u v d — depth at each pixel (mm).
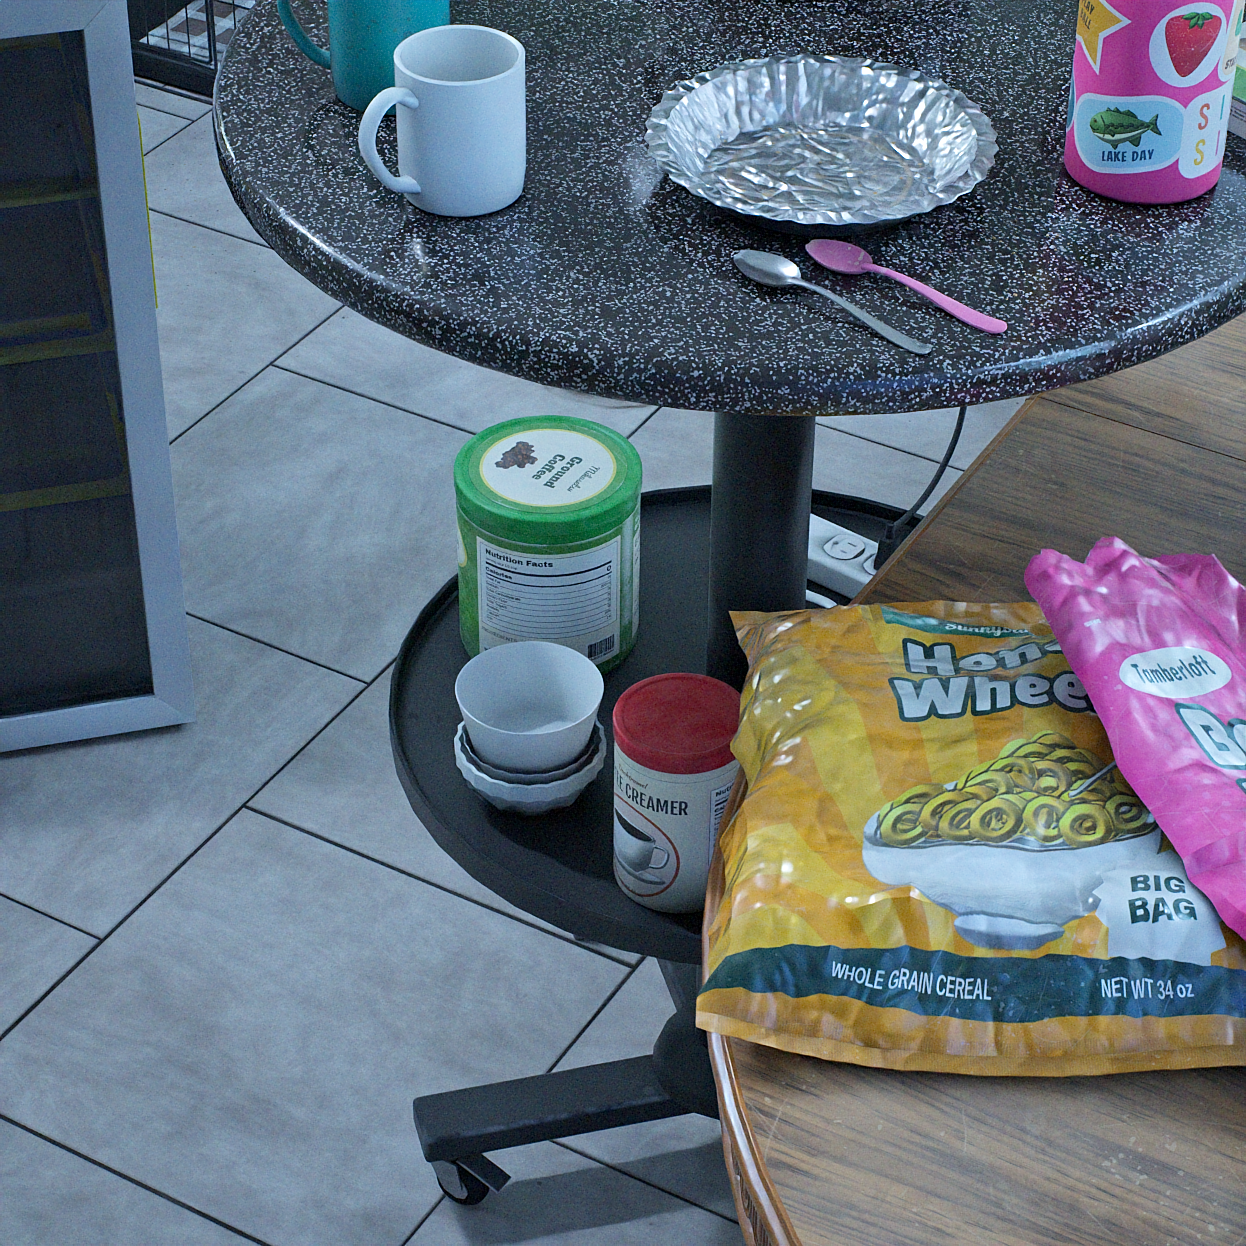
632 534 2400
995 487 2214
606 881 2254
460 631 2481
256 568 3402
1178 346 1850
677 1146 2713
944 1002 1733
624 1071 2649
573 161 1971
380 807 3079
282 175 1952
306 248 1891
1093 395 2312
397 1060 2795
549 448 2417
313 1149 2706
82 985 2868
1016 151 1988
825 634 1939
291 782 3108
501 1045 2812
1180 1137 1703
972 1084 1735
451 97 1856
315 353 3761
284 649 3286
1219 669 1832
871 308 1829
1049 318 1822
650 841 2189
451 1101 2618
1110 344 1814
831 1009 1735
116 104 2721
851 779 1825
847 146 1988
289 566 3406
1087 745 1821
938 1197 1666
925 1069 1728
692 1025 2641
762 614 2086
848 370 1776
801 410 1785
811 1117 1713
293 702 3212
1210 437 2268
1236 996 1722
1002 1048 1736
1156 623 1833
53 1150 2701
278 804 3080
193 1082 2769
